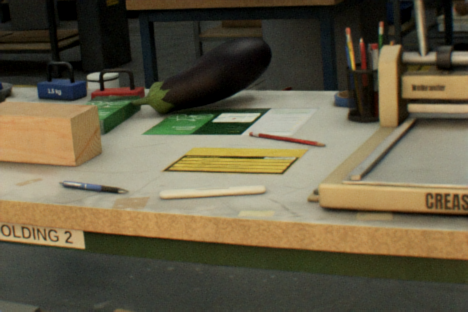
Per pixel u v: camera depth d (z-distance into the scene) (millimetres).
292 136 1852
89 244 1610
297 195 1512
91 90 2446
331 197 1412
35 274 3510
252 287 3226
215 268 3419
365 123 1891
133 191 1612
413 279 1370
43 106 1870
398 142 1568
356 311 2958
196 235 1477
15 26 9796
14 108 1878
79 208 1564
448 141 1542
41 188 1673
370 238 1353
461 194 1324
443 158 1457
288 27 4802
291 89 4743
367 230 1353
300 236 1401
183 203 1528
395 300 3001
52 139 1795
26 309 2599
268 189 1556
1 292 3368
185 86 2099
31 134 1815
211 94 2109
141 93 2282
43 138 1804
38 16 9712
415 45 7154
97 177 1709
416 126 1651
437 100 1782
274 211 1449
